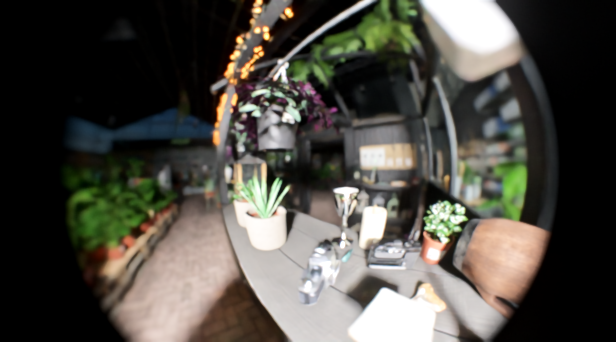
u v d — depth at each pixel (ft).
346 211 1.028
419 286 0.287
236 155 3.205
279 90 0.966
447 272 0.246
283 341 0.678
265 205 1.127
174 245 2.617
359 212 5.509
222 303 1.321
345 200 1.013
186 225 4.771
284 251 0.973
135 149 9.118
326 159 41.115
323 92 26.883
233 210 1.963
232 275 2.581
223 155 2.295
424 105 2.731
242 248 0.913
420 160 3.946
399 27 1.190
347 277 0.594
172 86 10.134
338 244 1.051
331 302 0.391
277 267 0.732
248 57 1.403
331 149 43.183
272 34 6.021
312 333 0.196
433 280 0.265
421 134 14.968
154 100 9.642
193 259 2.495
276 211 1.341
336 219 8.495
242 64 1.636
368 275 0.564
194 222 5.547
